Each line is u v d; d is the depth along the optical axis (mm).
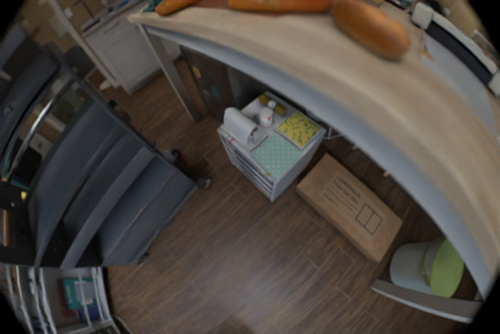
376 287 633
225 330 697
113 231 651
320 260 812
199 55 687
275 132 709
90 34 838
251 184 1047
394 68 148
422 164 122
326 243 846
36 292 281
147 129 1361
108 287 830
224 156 1150
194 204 1036
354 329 590
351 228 757
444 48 182
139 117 1449
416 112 119
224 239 928
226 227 956
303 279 782
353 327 598
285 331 662
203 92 1040
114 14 858
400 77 141
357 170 992
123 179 480
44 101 1659
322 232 875
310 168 1042
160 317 743
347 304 674
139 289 827
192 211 1018
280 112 712
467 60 147
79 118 481
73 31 907
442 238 479
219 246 914
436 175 110
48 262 306
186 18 276
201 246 924
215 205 1018
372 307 628
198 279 843
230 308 756
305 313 695
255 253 877
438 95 125
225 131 742
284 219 936
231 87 705
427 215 772
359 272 741
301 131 680
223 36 232
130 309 763
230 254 889
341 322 631
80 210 551
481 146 87
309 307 708
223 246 912
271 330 675
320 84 174
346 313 650
